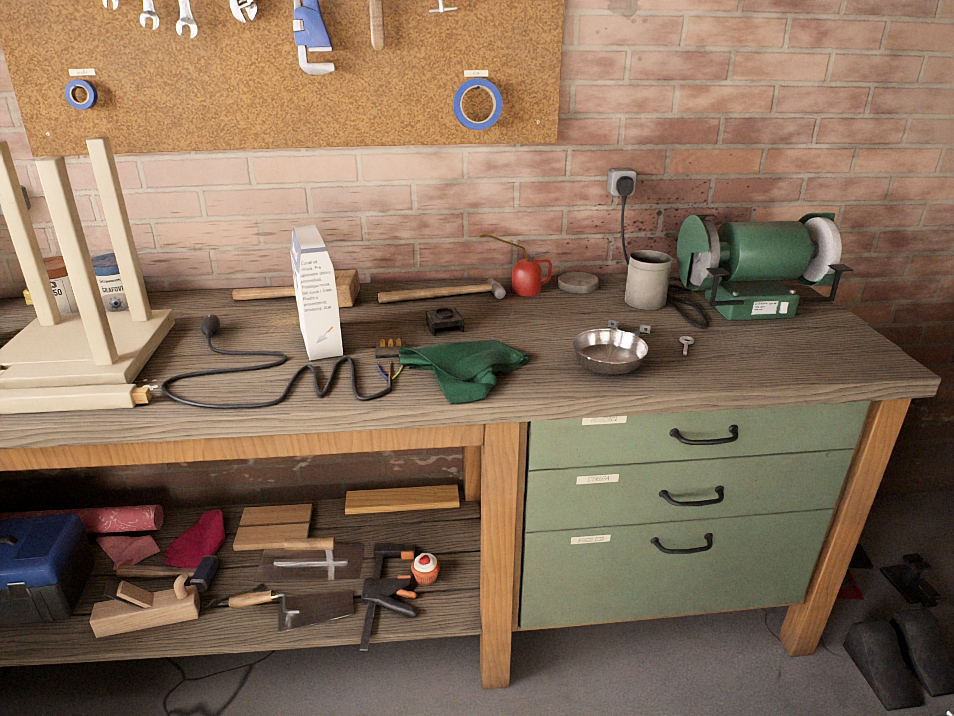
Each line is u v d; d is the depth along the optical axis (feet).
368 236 5.513
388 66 4.817
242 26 4.591
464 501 6.506
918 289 6.304
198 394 3.988
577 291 5.404
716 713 5.223
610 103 5.196
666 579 5.034
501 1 4.686
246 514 6.229
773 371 4.245
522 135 5.152
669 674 5.548
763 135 5.437
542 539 4.698
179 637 5.056
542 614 5.078
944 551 6.783
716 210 5.712
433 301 5.265
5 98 4.724
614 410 4.011
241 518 6.179
